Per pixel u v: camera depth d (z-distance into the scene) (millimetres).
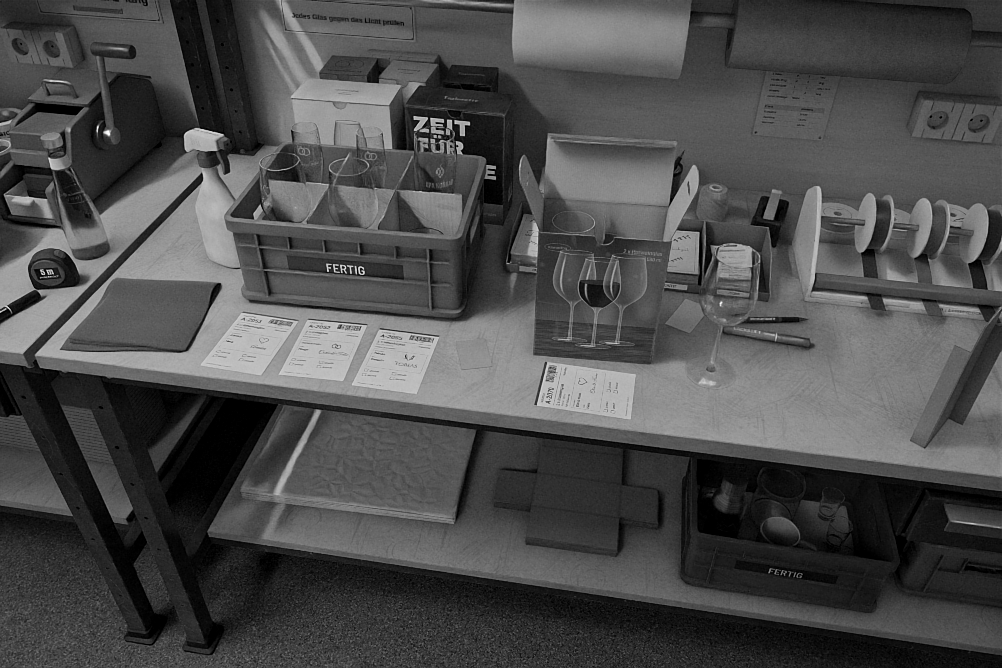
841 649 1906
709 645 1908
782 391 1273
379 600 1985
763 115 1712
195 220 1643
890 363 1332
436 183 1433
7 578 2013
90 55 1879
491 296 1457
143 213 1661
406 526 1817
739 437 1193
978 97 1612
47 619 1927
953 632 1637
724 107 1719
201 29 1753
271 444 1966
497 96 1567
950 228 1470
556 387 1270
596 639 1914
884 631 1635
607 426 1205
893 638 1641
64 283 1447
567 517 1811
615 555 1760
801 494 1730
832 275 1443
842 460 1169
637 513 1824
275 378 1274
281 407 2108
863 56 1363
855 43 1353
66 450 1509
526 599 1995
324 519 1828
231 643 1888
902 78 1395
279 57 1808
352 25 1733
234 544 1828
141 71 1884
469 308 1428
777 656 1889
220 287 1463
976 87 1613
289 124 1908
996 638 1628
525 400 1246
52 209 1570
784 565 1611
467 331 1377
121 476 1511
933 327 1411
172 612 1948
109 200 1700
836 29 1351
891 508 1326
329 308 1420
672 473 1956
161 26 1807
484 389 1263
